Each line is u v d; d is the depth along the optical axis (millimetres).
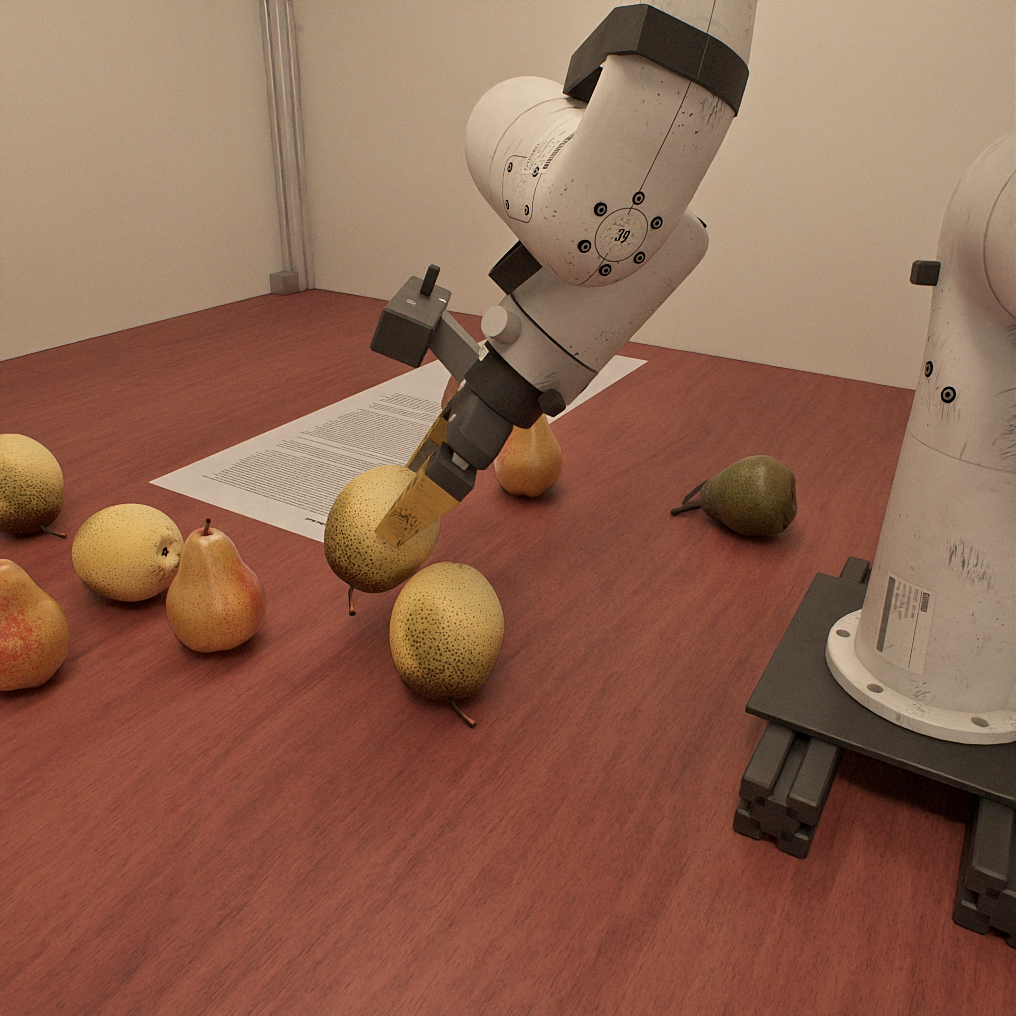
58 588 679
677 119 377
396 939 409
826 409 1089
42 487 731
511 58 1281
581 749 527
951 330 429
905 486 465
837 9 1047
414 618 534
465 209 1417
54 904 422
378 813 478
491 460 511
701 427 1024
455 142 1381
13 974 388
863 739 472
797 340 1221
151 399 1075
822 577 627
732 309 1252
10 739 525
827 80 1081
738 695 577
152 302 1392
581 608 668
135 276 1354
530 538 768
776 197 1164
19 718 542
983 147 1024
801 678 519
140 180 1320
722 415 1062
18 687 549
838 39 1058
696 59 364
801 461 937
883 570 490
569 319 497
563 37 1230
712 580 710
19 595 539
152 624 638
